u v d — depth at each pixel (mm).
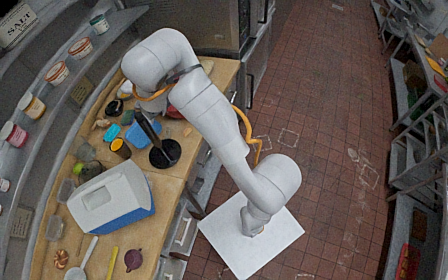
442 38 702
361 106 1906
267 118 1922
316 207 1845
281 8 1323
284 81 1954
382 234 1805
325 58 1974
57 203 978
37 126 544
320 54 1982
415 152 1454
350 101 1914
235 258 1121
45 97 557
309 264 1814
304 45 2001
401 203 1579
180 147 965
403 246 1536
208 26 823
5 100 406
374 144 1869
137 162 990
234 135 314
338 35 2016
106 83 971
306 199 1853
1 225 520
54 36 419
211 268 1841
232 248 1125
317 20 2055
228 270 1835
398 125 1878
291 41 2012
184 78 247
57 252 946
